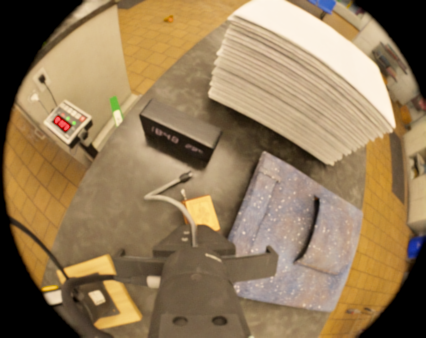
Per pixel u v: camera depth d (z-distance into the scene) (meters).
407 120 2.849
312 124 0.358
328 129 0.348
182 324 0.058
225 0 2.656
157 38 1.900
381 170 2.068
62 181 1.208
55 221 1.095
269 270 0.157
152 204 0.335
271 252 0.161
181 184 0.358
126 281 0.125
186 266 0.117
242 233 0.309
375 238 1.694
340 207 0.371
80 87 0.786
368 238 1.668
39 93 0.514
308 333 0.300
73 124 0.446
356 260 1.548
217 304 0.081
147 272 0.143
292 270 0.306
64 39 0.475
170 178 0.357
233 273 0.153
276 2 0.281
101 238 0.292
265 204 0.333
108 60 0.878
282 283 0.295
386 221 1.823
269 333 0.291
